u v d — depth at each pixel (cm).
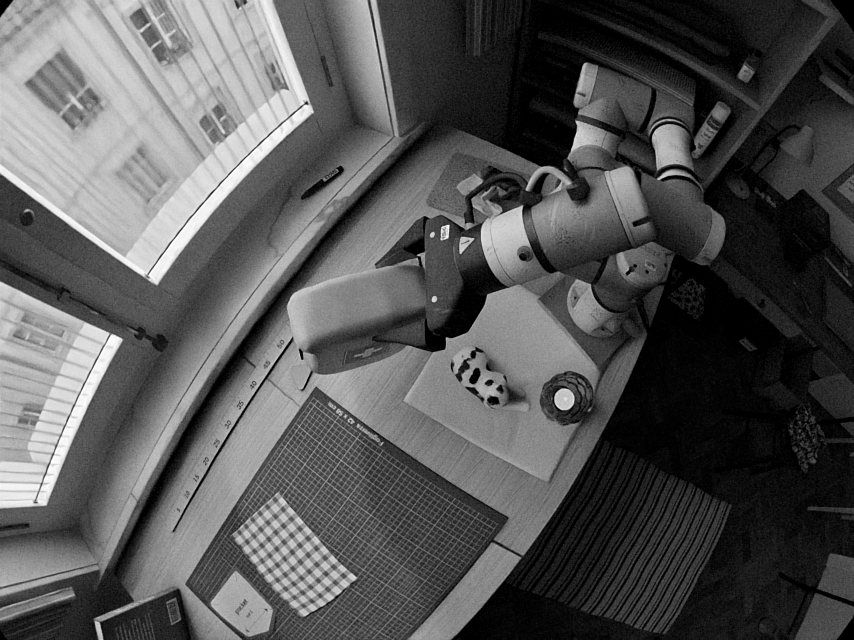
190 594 51.3
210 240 62.0
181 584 52.0
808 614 83.8
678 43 61.5
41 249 29.3
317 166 75.7
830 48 41.0
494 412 61.3
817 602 83.5
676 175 28.6
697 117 88.3
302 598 51.4
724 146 79.1
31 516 37.8
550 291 65.8
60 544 43.1
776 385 117.1
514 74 110.3
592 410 59.9
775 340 119.2
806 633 77.5
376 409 62.9
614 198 21.7
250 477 59.9
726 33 48.7
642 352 150.3
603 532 125.6
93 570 45.8
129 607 37.2
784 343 120.2
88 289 39.9
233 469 60.5
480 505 56.1
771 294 78.2
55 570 36.9
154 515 57.3
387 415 62.5
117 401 55.6
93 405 49.5
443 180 77.3
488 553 53.3
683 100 76.0
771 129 74.9
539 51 96.5
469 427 60.8
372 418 62.5
